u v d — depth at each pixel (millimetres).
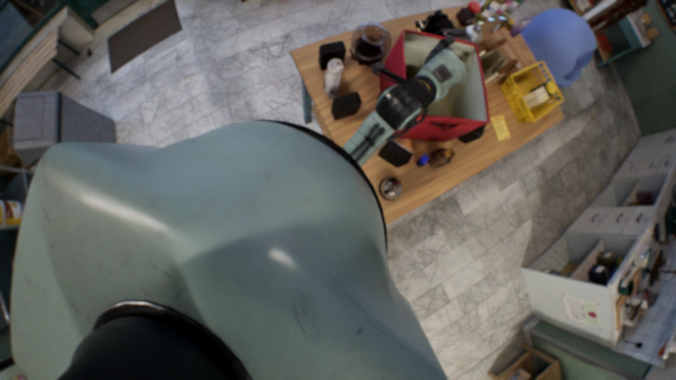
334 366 71
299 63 932
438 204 1828
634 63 2091
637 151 2180
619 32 2087
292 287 74
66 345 52
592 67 2379
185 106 1590
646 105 2165
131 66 1524
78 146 69
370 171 941
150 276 64
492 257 1872
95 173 64
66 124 935
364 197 119
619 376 847
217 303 67
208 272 67
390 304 107
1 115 842
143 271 63
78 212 60
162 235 66
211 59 1644
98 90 1456
